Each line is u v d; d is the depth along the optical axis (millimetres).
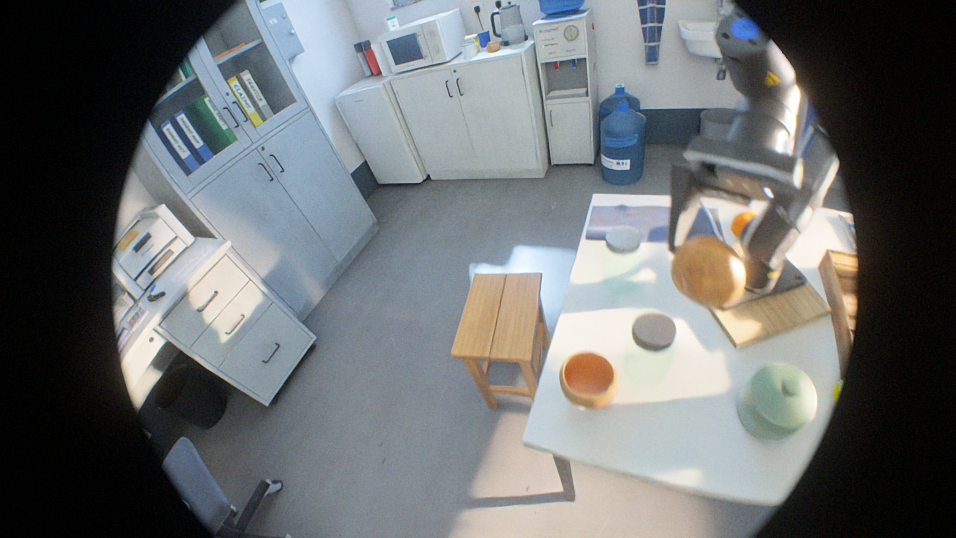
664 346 408
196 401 1431
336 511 1138
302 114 1722
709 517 854
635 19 1778
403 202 2622
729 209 695
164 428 1532
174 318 1088
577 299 636
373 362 1590
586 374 521
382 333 1706
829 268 485
